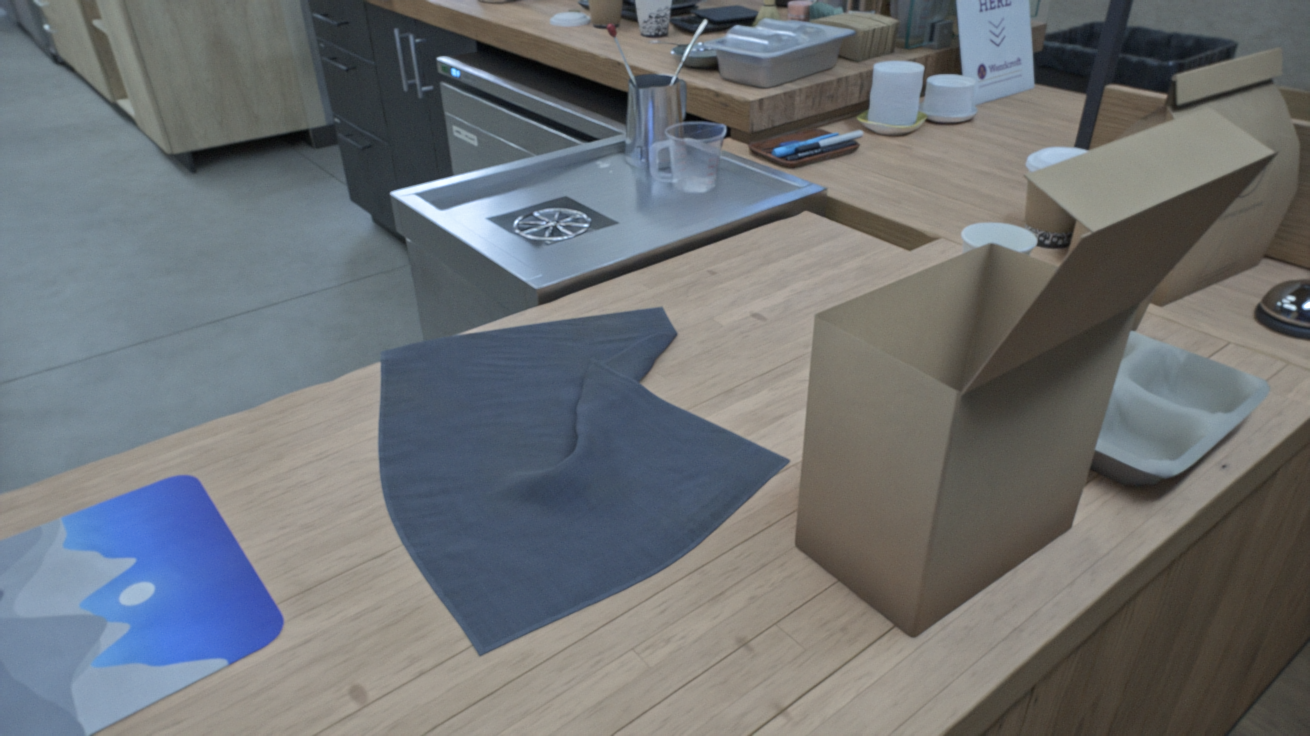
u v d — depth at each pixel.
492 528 0.769
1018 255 0.720
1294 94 2.797
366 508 0.796
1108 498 0.796
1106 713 0.890
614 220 1.349
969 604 0.693
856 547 0.682
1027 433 0.632
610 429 0.877
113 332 2.852
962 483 0.604
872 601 0.687
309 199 3.792
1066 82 2.732
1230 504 0.838
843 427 0.649
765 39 1.618
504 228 1.388
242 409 2.481
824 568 0.724
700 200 1.410
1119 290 0.584
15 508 0.804
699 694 0.626
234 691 0.635
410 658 0.656
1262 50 2.840
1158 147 0.525
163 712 0.622
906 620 0.662
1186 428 0.824
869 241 1.261
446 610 0.694
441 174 2.751
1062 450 0.681
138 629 0.683
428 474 0.832
